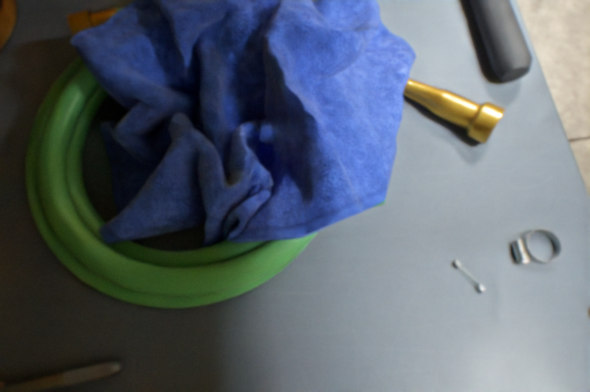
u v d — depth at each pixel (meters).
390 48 0.424
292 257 0.343
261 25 0.384
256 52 0.386
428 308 0.358
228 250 0.345
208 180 0.333
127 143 0.369
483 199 0.387
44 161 0.360
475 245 0.374
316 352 0.350
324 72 0.367
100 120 0.421
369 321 0.356
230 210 0.346
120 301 0.366
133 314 0.363
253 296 0.365
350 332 0.354
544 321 0.353
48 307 0.366
